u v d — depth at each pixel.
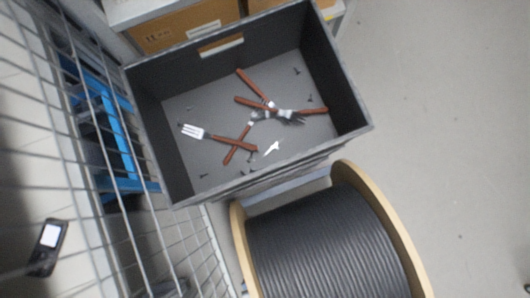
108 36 0.716
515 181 1.378
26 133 0.620
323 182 1.388
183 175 0.713
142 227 1.240
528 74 1.448
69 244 0.587
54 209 0.597
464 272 1.324
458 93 1.440
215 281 1.333
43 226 0.579
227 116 0.783
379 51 1.475
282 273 0.789
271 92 0.791
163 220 1.373
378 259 0.781
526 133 1.408
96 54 0.924
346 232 0.815
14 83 0.636
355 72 1.461
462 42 1.477
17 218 0.596
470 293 1.312
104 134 1.285
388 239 0.791
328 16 1.034
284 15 0.633
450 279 1.321
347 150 1.408
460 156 1.397
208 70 0.730
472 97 1.436
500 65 1.457
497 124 1.416
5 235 0.591
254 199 1.341
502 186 1.375
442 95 1.439
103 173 1.152
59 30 0.766
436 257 1.335
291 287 0.778
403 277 0.777
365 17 1.501
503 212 1.359
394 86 1.449
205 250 1.352
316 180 1.390
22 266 0.583
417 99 1.438
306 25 0.685
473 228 1.350
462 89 1.443
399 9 1.505
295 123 0.778
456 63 1.462
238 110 0.785
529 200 1.365
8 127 0.622
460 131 1.414
